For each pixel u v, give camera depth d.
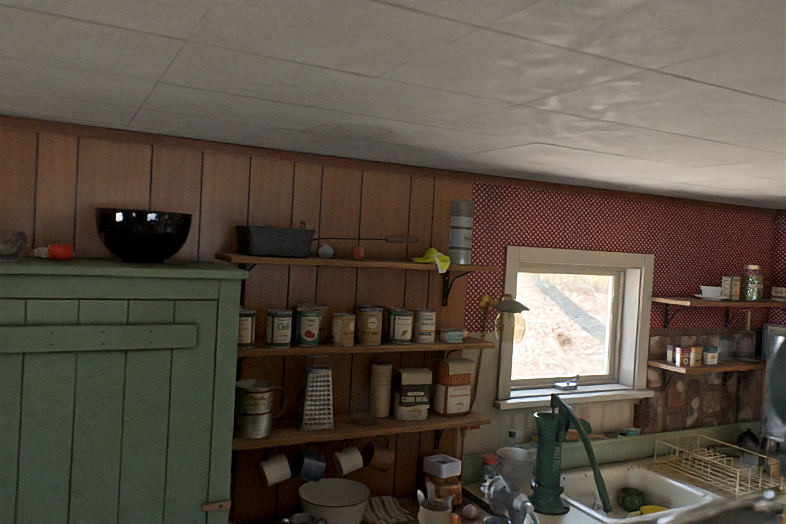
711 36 0.840
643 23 0.805
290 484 2.229
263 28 0.905
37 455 1.483
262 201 2.132
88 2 0.845
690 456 2.815
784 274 3.379
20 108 1.666
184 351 1.623
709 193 2.791
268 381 2.067
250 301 2.130
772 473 2.862
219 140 2.019
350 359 2.311
